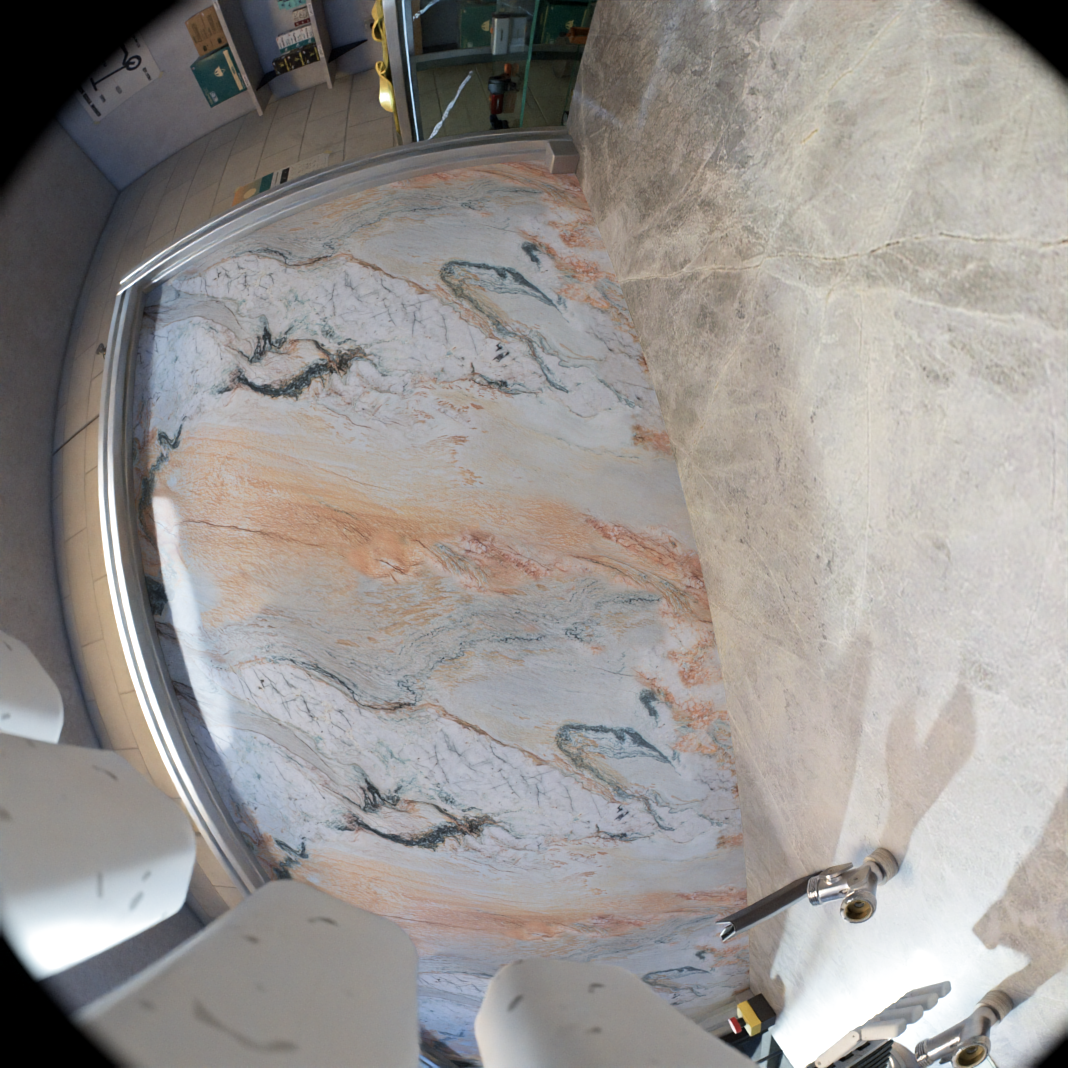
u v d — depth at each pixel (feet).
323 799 1.237
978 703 0.449
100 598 2.557
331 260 1.191
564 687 1.391
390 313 1.251
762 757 1.281
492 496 1.336
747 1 0.227
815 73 0.280
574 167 1.303
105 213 1.935
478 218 1.289
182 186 2.441
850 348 0.577
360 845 1.262
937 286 0.357
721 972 1.602
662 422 1.432
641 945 1.489
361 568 1.265
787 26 0.229
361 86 2.887
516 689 1.363
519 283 1.329
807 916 1.021
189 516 1.126
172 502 1.106
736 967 1.621
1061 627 0.291
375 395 1.256
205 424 1.126
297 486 1.215
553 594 1.378
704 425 1.177
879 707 0.707
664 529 1.440
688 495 1.418
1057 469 0.271
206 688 1.146
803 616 0.942
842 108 0.298
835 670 0.847
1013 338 0.276
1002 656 0.401
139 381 1.029
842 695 0.831
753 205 0.624
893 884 0.621
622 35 0.568
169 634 1.109
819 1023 0.826
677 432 1.360
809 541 0.860
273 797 1.196
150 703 0.995
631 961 1.485
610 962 1.465
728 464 1.115
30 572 1.872
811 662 0.939
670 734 1.465
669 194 0.865
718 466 1.171
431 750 1.314
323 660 1.243
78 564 2.463
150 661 1.012
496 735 1.353
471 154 1.209
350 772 1.260
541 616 1.372
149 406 1.054
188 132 2.051
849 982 0.710
